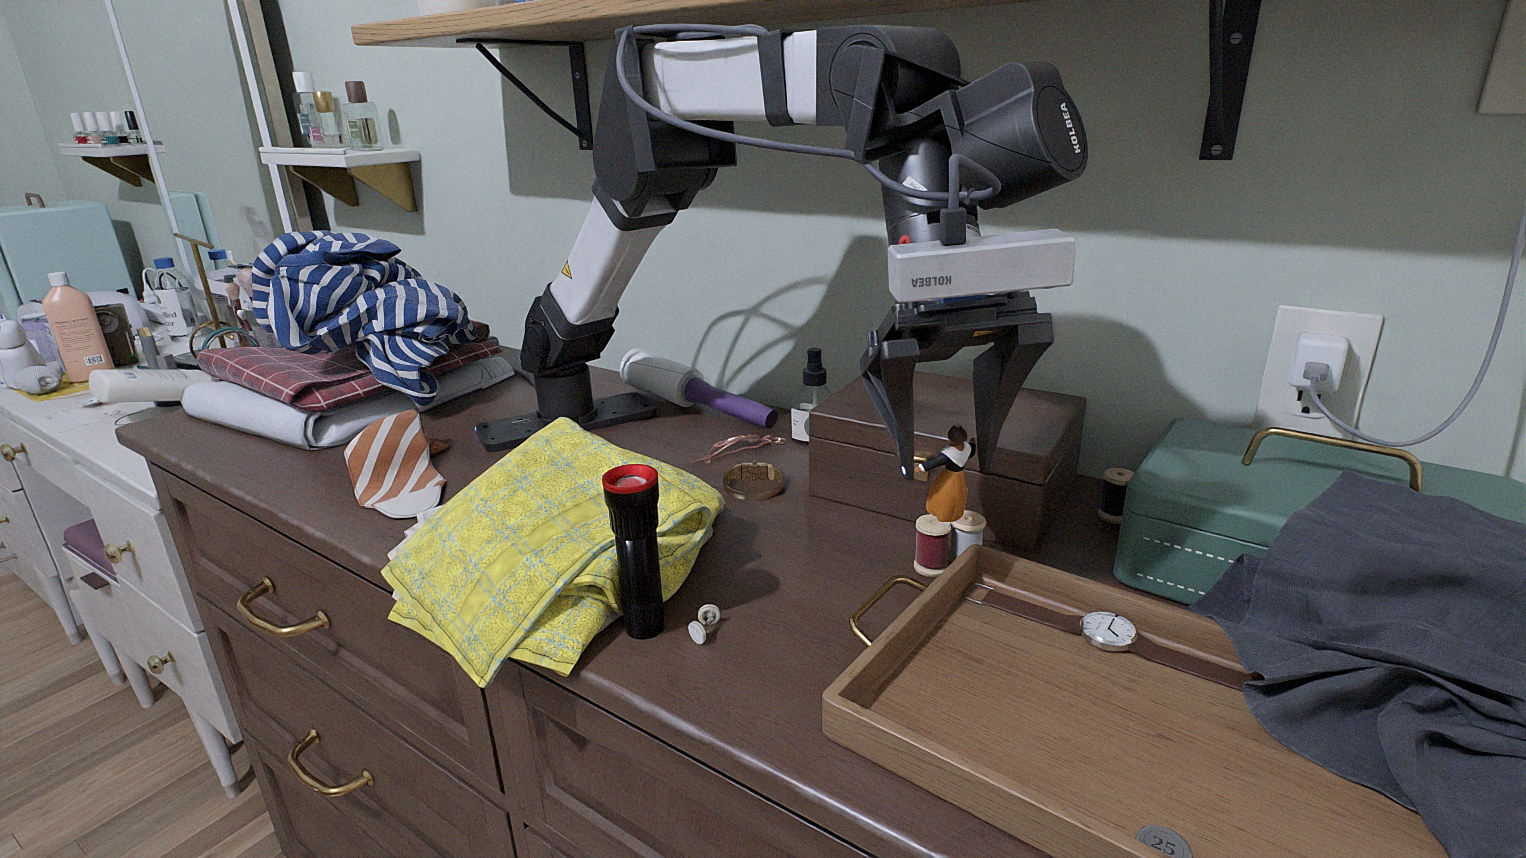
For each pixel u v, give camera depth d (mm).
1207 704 482
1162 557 578
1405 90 579
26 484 1626
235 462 873
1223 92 638
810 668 532
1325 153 617
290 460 873
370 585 728
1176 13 643
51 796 1553
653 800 572
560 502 600
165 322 1729
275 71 1355
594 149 679
